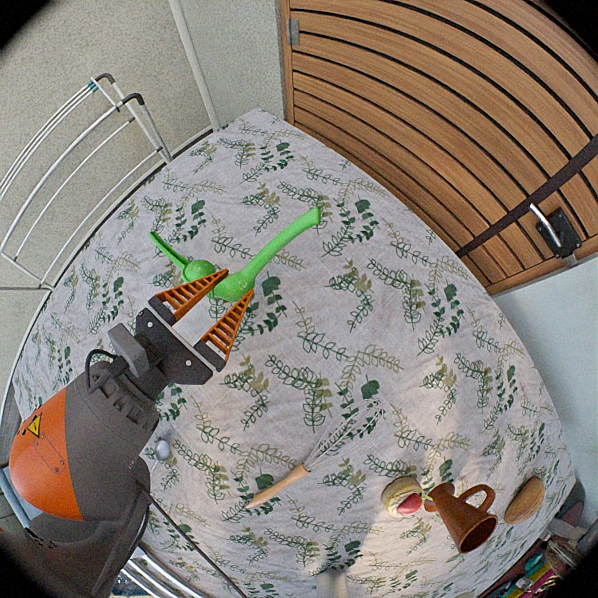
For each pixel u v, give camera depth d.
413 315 0.380
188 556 0.265
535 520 0.206
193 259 0.414
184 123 1.010
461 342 0.365
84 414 0.125
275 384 0.361
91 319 0.393
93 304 0.400
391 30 0.249
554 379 0.467
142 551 0.237
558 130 0.147
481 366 0.353
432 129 0.413
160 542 0.271
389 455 0.326
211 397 0.357
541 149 0.213
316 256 0.408
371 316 0.382
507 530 0.226
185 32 0.507
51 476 0.075
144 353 0.150
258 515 0.303
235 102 0.875
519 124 0.220
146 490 0.153
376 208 0.430
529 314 0.486
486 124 0.288
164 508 0.300
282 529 0.294
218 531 0.291
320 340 0.375
